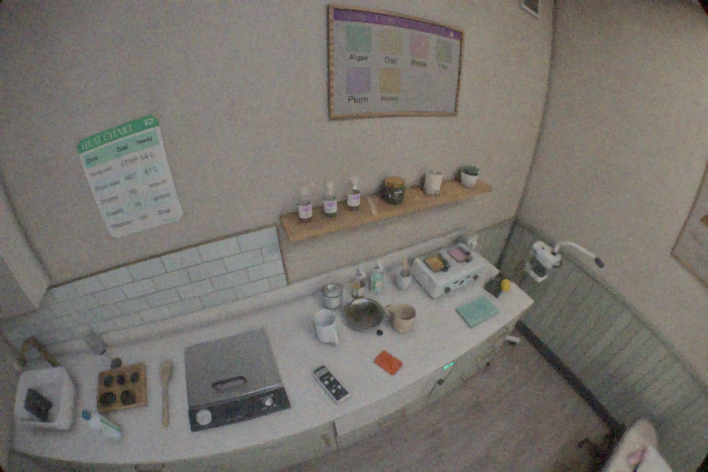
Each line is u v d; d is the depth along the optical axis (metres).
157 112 0.576
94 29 0.333
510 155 1.361
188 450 0.574
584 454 0.891
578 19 0.785
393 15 0.683
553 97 1.198
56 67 0.315
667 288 0.712
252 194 0.857
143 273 0.790
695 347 0.458
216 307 1.013
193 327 1.009
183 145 0.666
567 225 1.368
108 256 0.695
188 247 0.831
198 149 0.695
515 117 1.212
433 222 1.349
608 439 0.893
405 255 1.364
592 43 0.792
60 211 0.525
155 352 0.873
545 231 1.545
